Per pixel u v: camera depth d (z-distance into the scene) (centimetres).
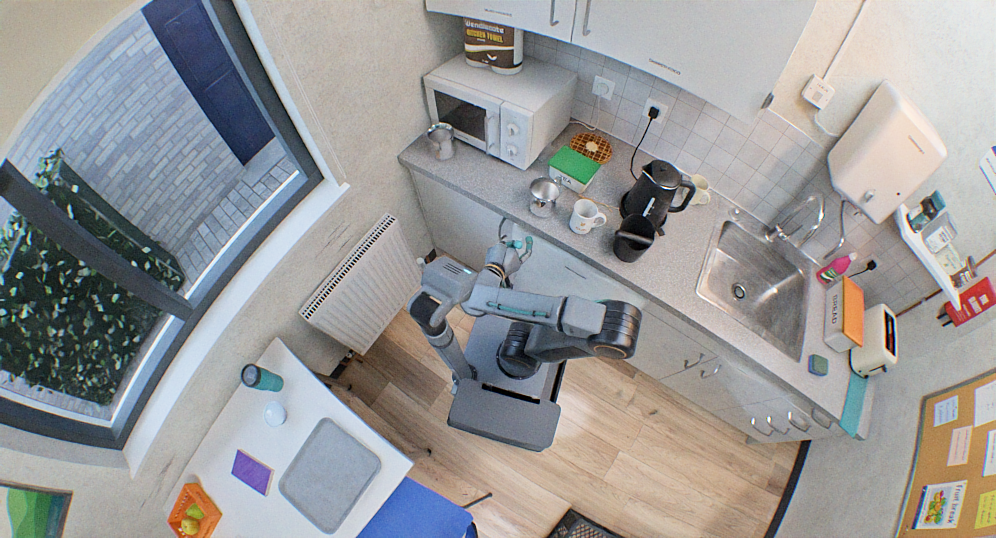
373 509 86.8
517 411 62.5
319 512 85.0
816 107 63.5
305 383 106.4
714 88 62.2
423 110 127.0
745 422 127.5
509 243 87.0
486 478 151.6
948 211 35.3
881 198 50.4
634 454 151.9
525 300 67.9
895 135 37.0
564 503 143.0
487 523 140.1
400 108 115.4
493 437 75.3
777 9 37.0
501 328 119.5
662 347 127.0
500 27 92.5
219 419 98.6
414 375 178.0
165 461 78.6
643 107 111.0
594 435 158.8
